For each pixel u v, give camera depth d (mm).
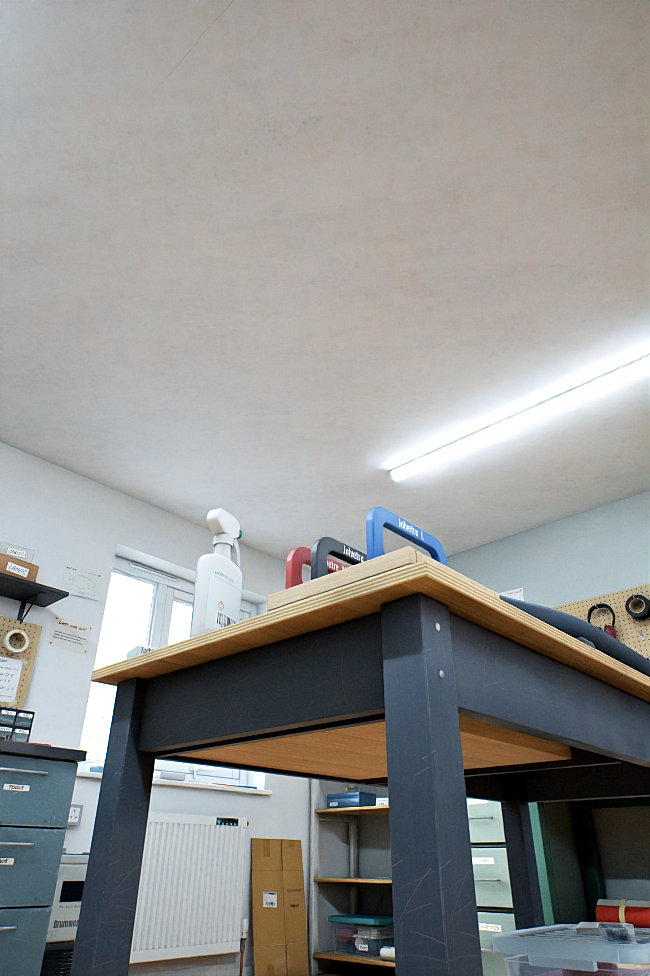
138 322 2570
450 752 623
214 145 1935
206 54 1717
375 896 3916
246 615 4359
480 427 3178
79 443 3313
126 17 1643
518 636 815
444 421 3136
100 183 2045
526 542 4120
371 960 3333
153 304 2487
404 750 623
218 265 2323
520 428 3184
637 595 3446
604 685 1006
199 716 884
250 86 1788
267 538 4272
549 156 1961
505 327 2586
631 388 2913
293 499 3813
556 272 2345
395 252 2271
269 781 3833
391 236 2213
